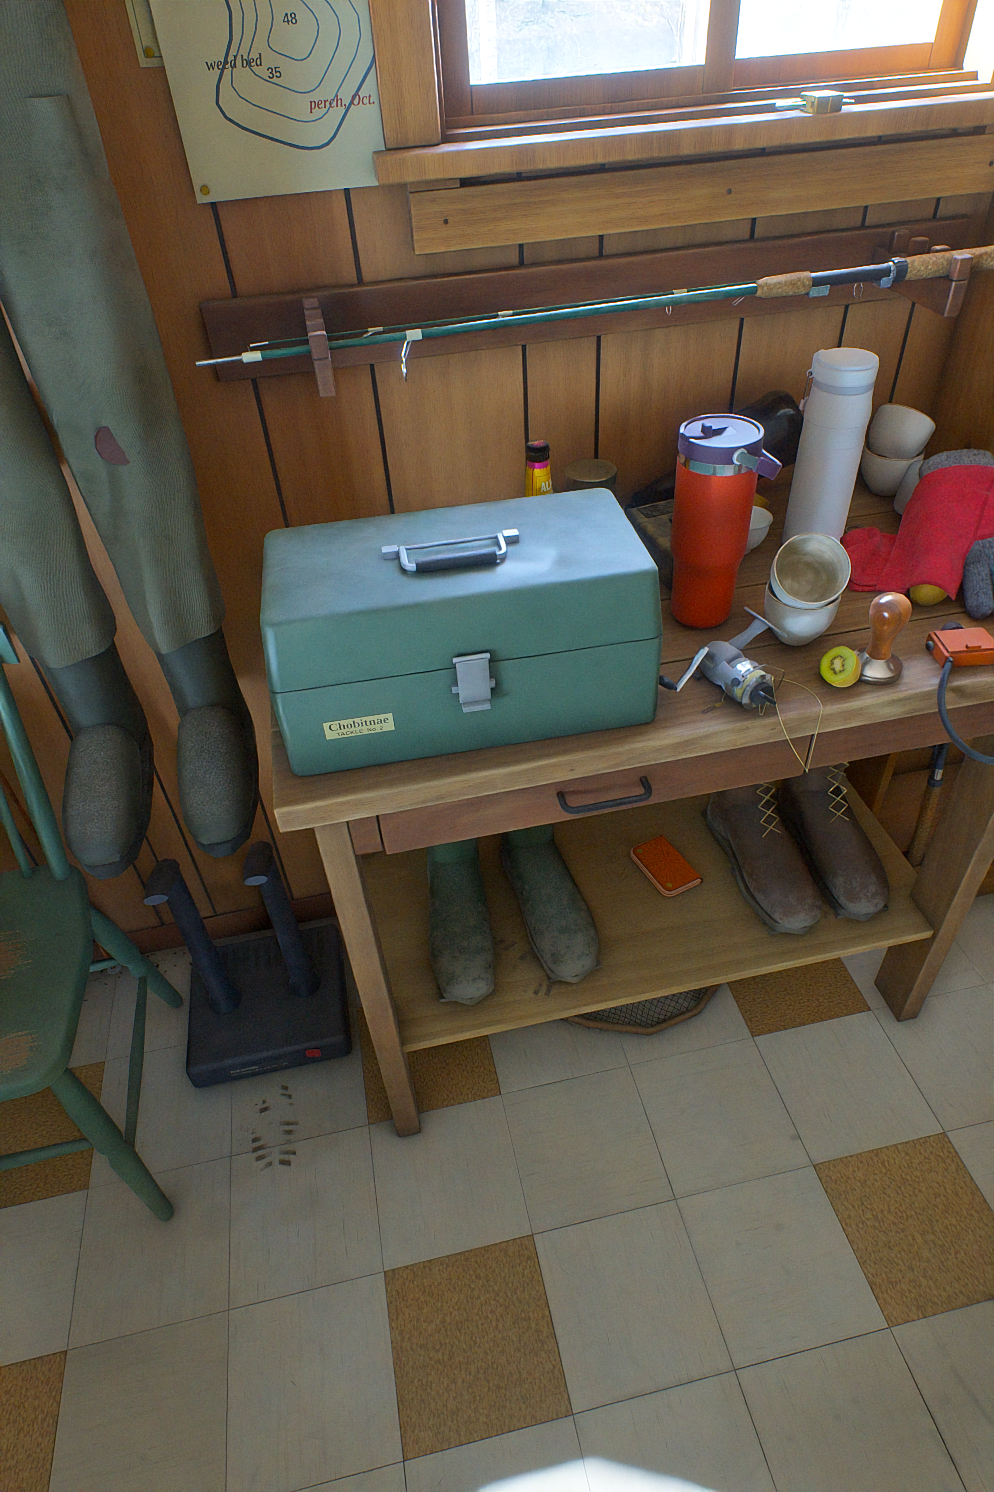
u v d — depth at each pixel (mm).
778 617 1032
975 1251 1307
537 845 1442
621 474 1325
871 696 993
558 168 1051
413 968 1419
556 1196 1395
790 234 1154
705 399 1276
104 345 888
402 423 1208
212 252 1033
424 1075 1558
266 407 1158
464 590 845
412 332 963
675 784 1054
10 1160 1251
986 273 1197
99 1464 1173
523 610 857
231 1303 1307
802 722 986
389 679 876
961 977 1647
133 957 1510
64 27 749
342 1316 1287
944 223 1162
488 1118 1495
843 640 1074
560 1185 1407
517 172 1045
